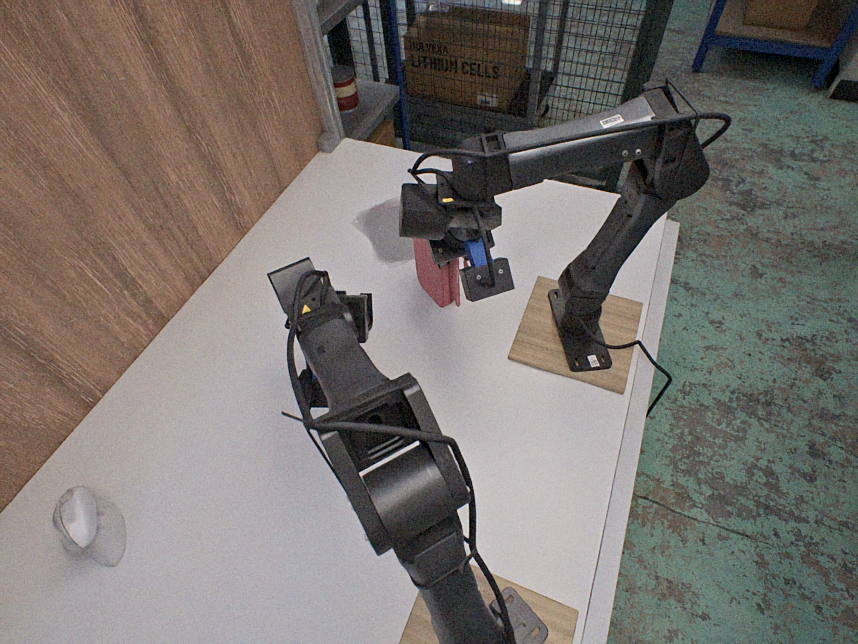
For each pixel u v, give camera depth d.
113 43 0.739
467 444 0.811
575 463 0.783
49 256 0.740
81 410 0.866
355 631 0.663
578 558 0.702
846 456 1.526
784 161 2.375
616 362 0.875
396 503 0.375
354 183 1.227
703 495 1.479
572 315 0.860
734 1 2.925
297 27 1.096
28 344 0.748
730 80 2.821
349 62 2.282
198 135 0.933
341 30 2.172
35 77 0.657
